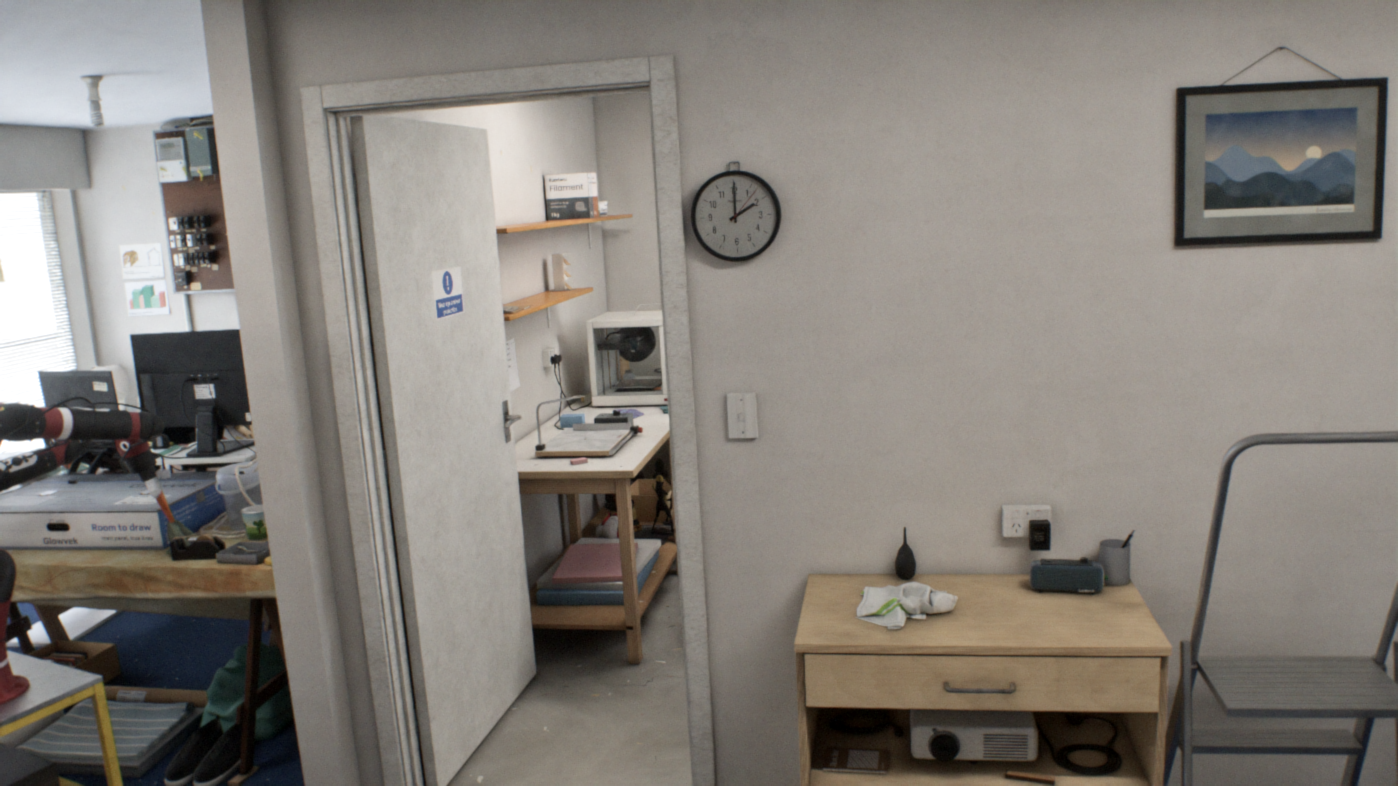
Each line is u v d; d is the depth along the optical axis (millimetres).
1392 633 2200
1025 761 2463
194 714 3734
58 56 3732
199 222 6201
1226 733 2440
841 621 2435
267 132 2727
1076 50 2419
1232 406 2512
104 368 6447
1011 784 2371
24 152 5900
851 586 2647
